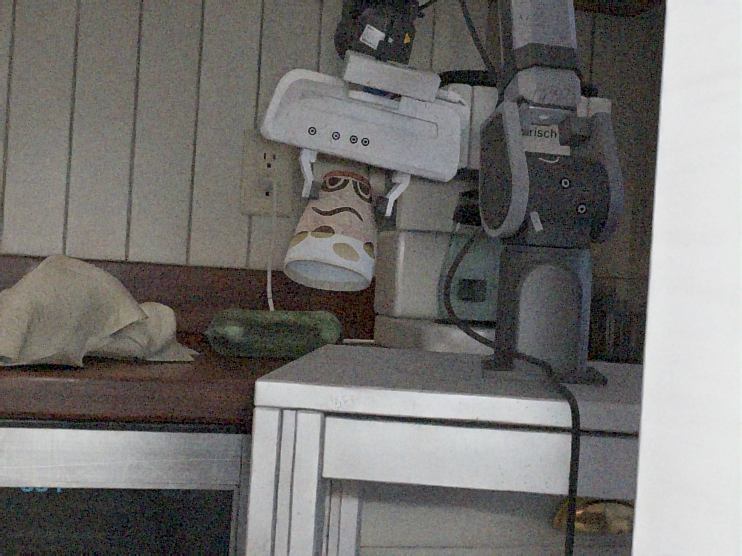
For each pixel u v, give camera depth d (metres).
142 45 1.625
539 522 1.159
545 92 0.853
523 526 1.155
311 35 1.681
